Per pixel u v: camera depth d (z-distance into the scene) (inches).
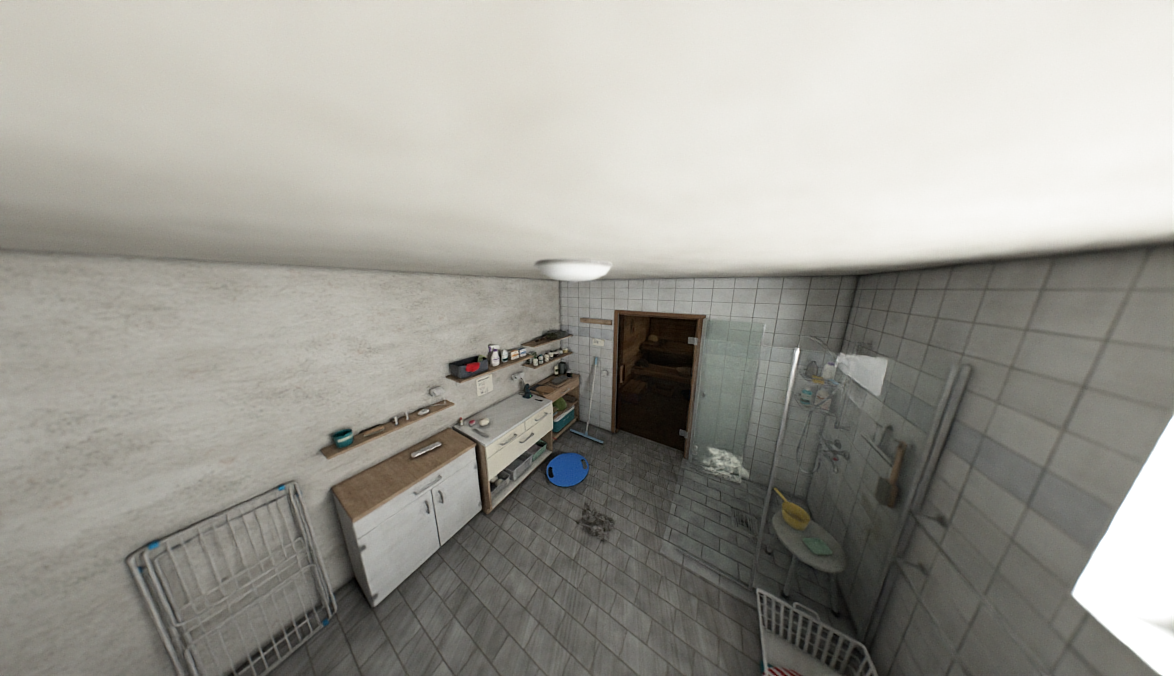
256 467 38.99
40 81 4.15
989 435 27.15
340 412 47.19
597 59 3.69
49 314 25.87
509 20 3.16
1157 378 17.33
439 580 51.43
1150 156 6.24
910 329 40.11
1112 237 15.64
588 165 6.88
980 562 26.57
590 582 51.25
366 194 9.14
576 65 3.79
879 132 5.36
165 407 31.93
